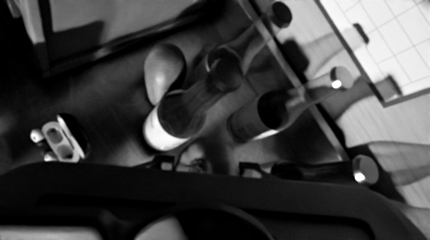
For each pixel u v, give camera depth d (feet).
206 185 0.469
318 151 1.621
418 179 1.362
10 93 1.183
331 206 0.439
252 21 1.539
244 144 1.628
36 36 0.926
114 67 1.418
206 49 1.580
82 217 0.296
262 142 1.689
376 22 1.103
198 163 0.621
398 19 1.044
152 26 1.457
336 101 1.499
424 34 1.006
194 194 0.436
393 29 1.071
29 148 1.155
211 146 0.626
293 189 0.484
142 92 1.445
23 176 0.429
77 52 1.239
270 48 1.536
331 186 0.510
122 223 0.331
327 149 1.564
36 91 1.229
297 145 1.726
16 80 1.207
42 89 1.242
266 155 1.674
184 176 0.495
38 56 1.043
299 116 1.604
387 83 1.180
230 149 0.637
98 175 0.469
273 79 1.620
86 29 1.116
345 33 1.213
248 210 0.409
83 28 1.097
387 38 1.101
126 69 1.443
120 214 0.380
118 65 1.430
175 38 1.633
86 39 1.185
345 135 1.557
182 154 0.657
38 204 0.385
